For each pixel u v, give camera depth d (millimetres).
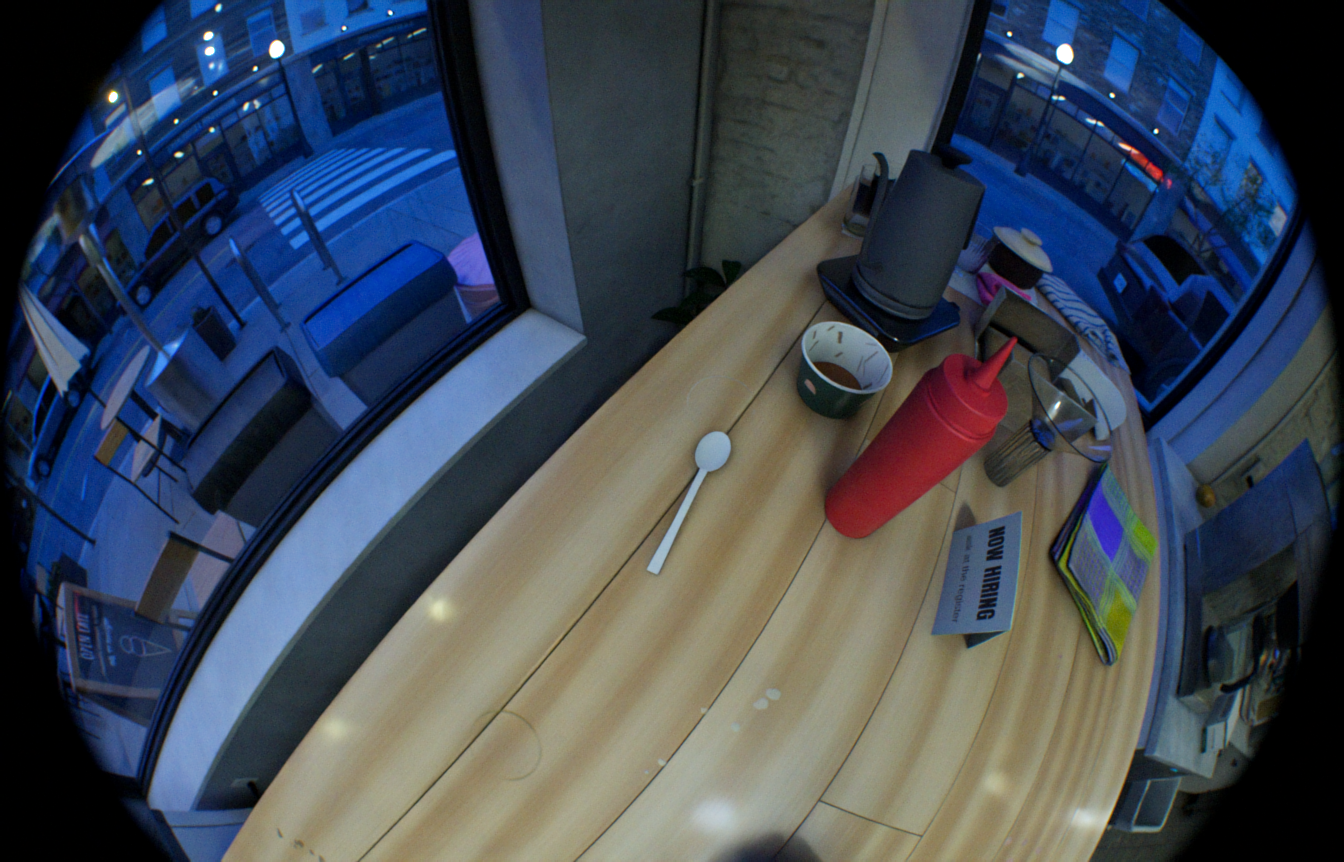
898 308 391
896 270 361
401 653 227
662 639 252
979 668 226
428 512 850
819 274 439
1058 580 260
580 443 338
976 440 165
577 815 175
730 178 1058
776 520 304
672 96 751
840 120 743
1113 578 243
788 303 457
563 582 271
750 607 266
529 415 1030
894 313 399
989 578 227
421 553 887
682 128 858
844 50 586
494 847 150
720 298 455
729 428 353
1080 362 407
